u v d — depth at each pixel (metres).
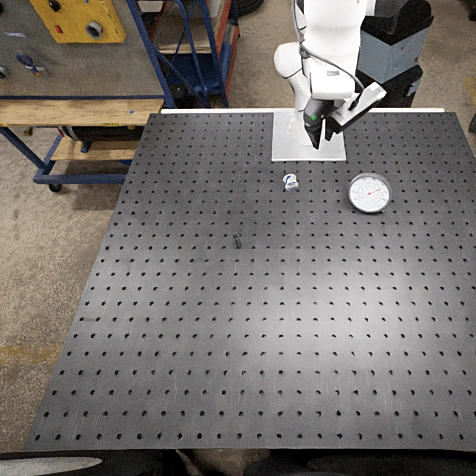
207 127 1.399
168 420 0.808
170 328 0.932
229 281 1.010
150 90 1.700
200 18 2.678
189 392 0.841
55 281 1.977
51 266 2.032
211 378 0.859
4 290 1.948
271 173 1.251
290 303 0.970
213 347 0.903
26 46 1.500
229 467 1.472
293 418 0.808
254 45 3.429
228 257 1.056
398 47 2.052
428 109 1.459
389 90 2.191
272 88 3.013
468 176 1.236
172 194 1.199
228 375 0.863
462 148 1.318
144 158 1.301
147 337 0.918
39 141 2.655
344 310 0.957
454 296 0.977
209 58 3.059
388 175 1.241
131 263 1.046
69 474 0.865
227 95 2.841
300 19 0.922
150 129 1.396
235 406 0.823
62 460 1.310
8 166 2.501
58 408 0.825
